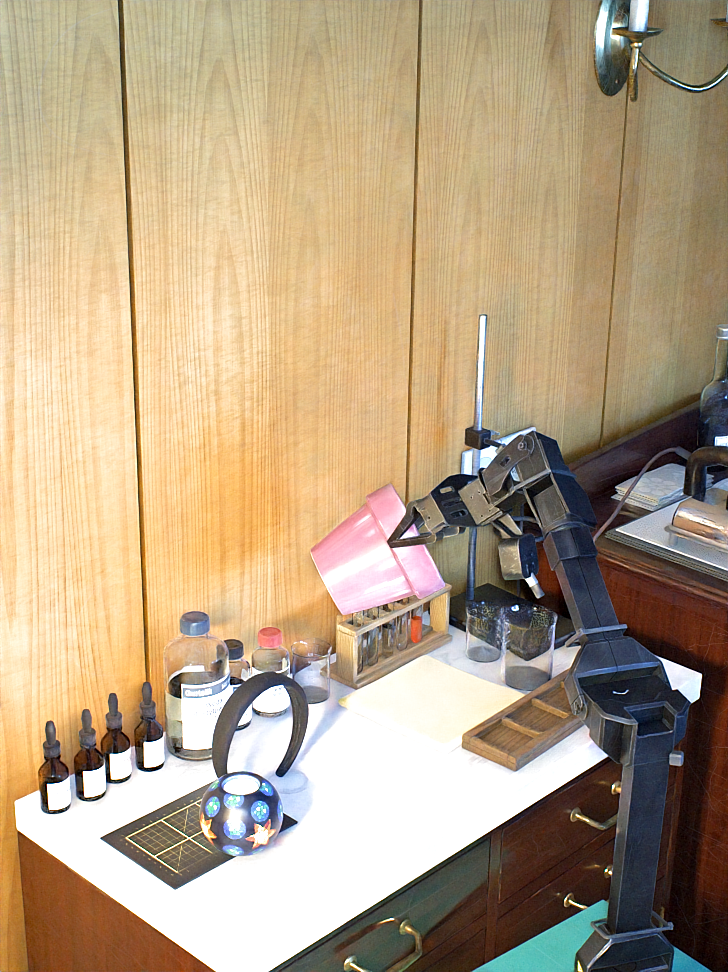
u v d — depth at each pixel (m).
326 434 2.039
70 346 1.695
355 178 1.949
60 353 1.687
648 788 1.508
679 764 1.493
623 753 1.500
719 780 2.272
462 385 2.223
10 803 1.810
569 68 2.206
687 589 2.192
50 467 1.719
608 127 2.313
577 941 1.858
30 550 1.730
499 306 2.236
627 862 1.537
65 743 1.848
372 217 1.991
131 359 1.762
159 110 1.696
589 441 2.507
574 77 2.220
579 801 1.970
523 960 1.824
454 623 2.211
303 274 1.927
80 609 1.808
